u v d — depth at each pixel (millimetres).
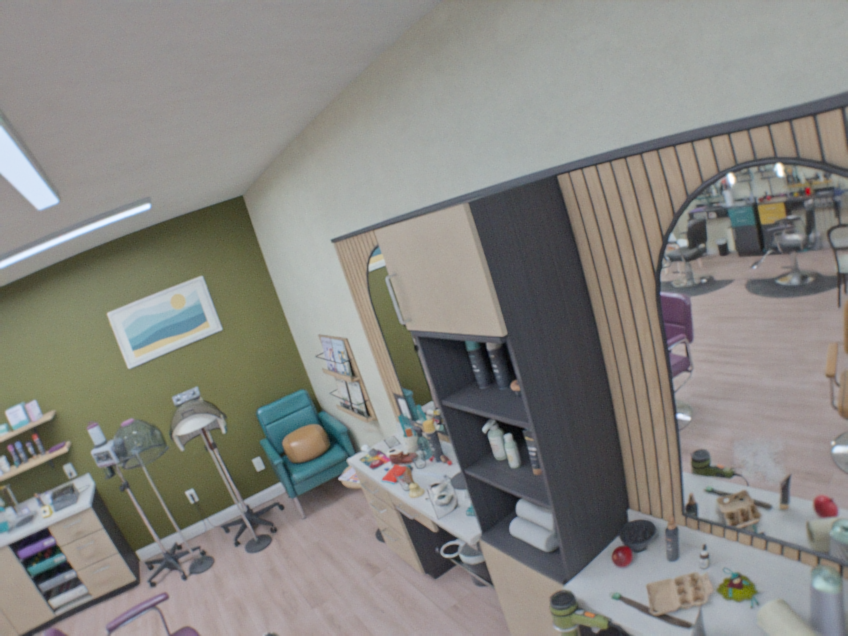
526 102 1360
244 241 4296
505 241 1261
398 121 1926
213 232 4153
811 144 728
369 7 1348
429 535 2692
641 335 1304
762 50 749
